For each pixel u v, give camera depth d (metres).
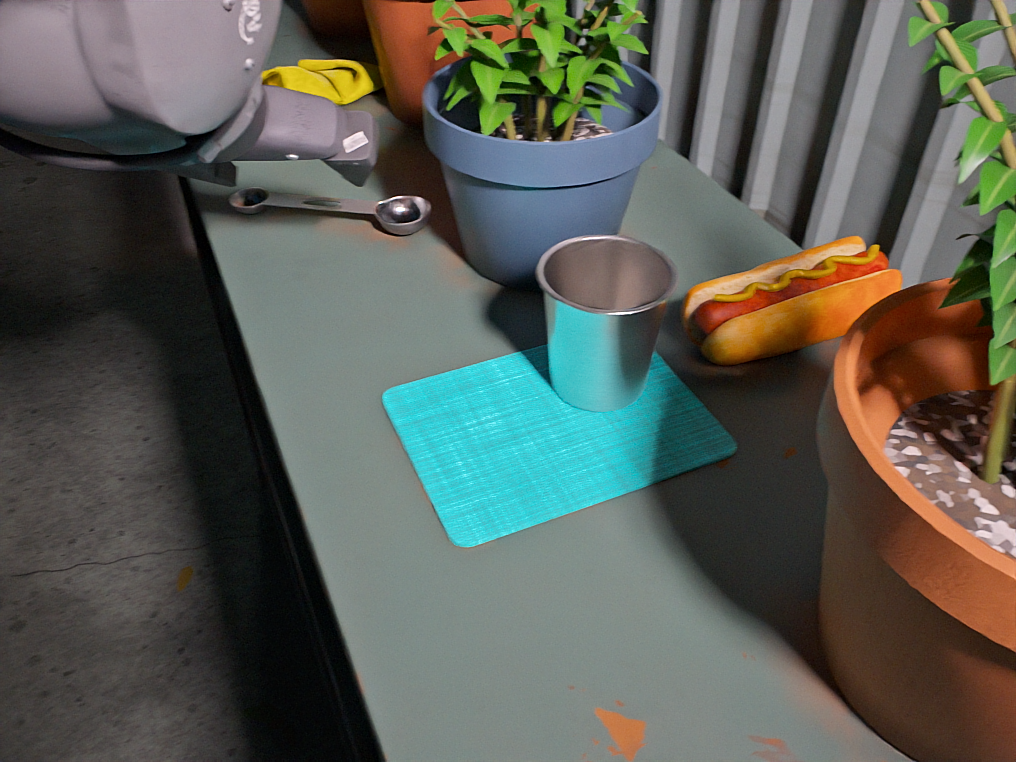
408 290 0.621
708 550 0.445
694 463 0.489
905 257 0.651
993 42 0.545
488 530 0.452
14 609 1.399
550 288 0.475
